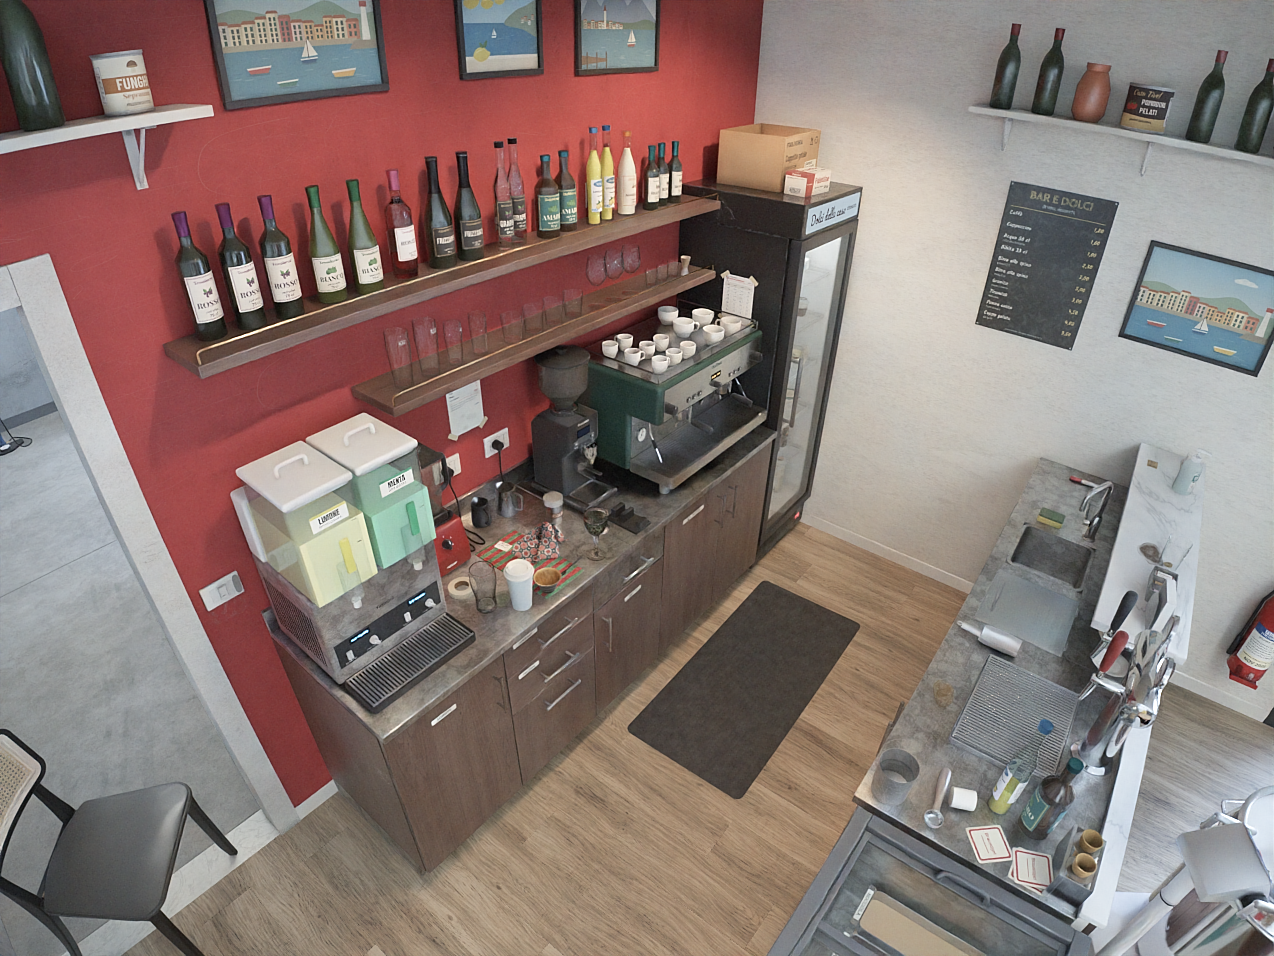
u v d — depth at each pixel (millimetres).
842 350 3494
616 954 2161
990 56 2513
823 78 2954
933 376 3250
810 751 2825
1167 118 2167
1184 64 2127
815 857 2444
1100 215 2510
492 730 2253
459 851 2446
